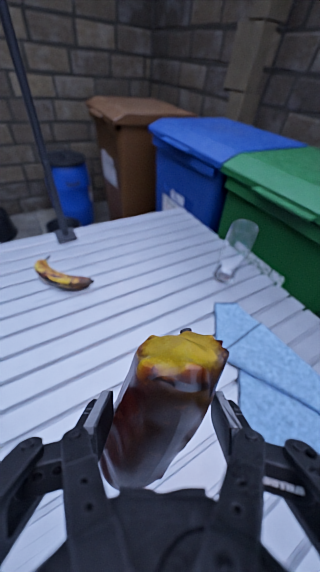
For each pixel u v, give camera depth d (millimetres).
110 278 565
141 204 1709
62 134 2019
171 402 103
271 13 1114
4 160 1941
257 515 60
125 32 1769
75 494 66
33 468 87
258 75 1300
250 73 1269
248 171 758
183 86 1746
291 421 364
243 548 50
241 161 796
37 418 340
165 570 53
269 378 394
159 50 1849
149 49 1915
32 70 1662
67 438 95
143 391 113
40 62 1654
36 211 2365
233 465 75
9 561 245
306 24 1125
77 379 397
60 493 285
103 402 125
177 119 1188
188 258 654
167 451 119
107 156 1586
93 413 115
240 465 75
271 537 274
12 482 75
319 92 1163
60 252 620
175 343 131
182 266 623
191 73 1637
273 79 1333
